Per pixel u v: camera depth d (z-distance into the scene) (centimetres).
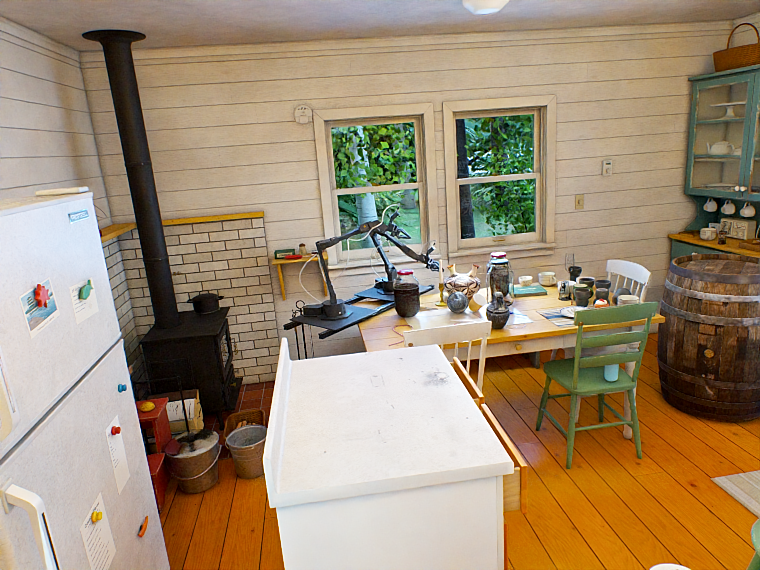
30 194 265.4
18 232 115.8
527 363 414.2
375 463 142.5
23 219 118.4
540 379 385.7
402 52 371.3
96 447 142.7
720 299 295.0
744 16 388.0
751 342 294.0
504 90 388.1
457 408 168.4
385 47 368.9
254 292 395.3
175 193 372.5
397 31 351.6
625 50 393.7
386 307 323.2
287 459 147.4
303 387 191.4
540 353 431.2
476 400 186.5
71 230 141.5
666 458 283.9
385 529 141.3
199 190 374.3
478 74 382.6
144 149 319.9
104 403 150.7
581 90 396.3
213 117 363.9
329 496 134.8
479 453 143.5
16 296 112.4
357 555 142.2
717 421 315.0
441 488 140.3
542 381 382.4
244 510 267.3
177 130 362.6
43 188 279.2
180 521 262.7
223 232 381.2
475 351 274.2
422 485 137.5
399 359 209.9
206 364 335.6
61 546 119.7
